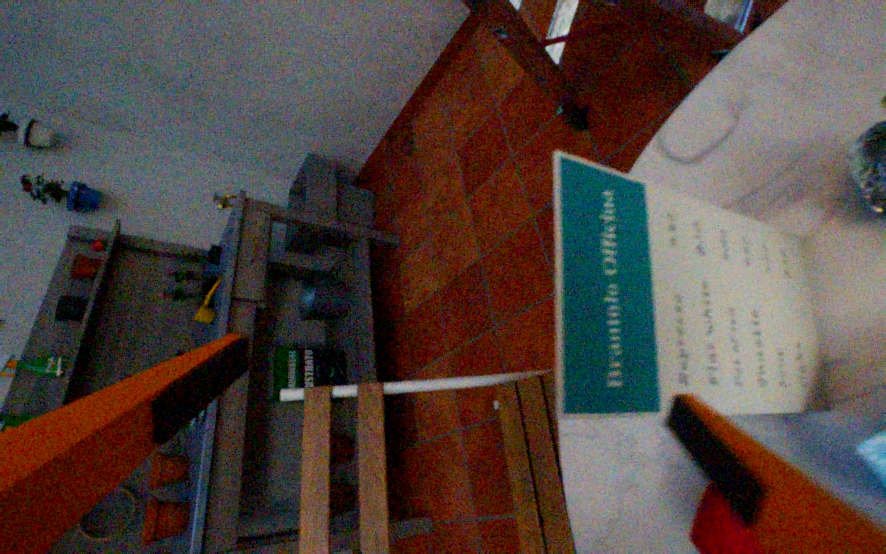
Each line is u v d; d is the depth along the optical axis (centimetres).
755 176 27.4
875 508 19.6
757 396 19.1
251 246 173.4
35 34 174.4
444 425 164.1
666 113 111.3
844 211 23.1
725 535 21.6
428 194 212.5
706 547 22.4
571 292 15.2
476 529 138.5
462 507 146.1
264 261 173.5
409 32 202.8
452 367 167.4
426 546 158.1
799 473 7.1
